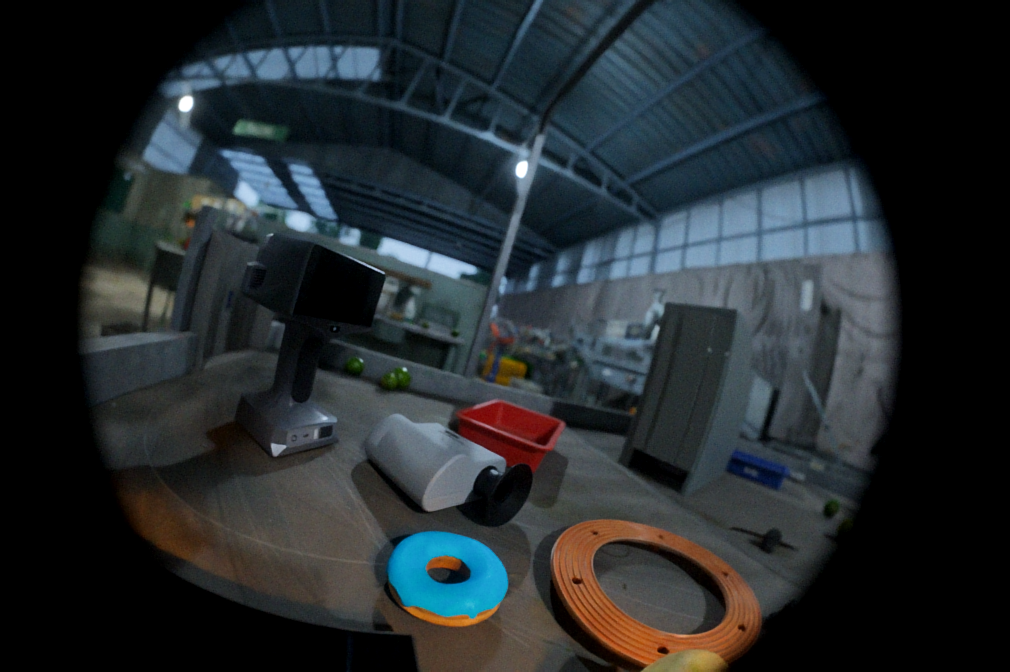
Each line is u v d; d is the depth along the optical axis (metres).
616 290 5.919
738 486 0.604
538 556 0.266
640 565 0.265
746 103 2.223
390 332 1.859
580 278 7.879
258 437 0.285
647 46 2.353
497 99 4.543
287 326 0.327
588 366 3.821
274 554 0.158
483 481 0.326
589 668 0.124
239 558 0.135
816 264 1.289
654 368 0.658
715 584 0.213
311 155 7.280
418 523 0.275
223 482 0.200
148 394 0.239
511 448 0.488
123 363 0.198
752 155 2.828
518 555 0.262
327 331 0.320
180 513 0.134
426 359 2.373
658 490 0.519
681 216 4.733
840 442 1.501
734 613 0.145
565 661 0.131
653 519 0.389
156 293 3.007
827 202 2.045
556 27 2.675
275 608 0.113
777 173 2.752
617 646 0.132
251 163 7.283
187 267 0.334
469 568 0.200
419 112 3.873
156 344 0.264
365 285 0.361
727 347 0.517
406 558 0.184
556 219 7.765
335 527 0.222
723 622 0.136
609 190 5.489
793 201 2.561
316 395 0.533
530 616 0.178
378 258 2.222
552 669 0.123
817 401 1.136
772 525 0.365
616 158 4.621
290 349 0.324
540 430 0.707
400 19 3.219
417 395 0.800
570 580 0.209
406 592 0.154
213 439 0.251
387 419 0.390
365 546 0.214
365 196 9.057
